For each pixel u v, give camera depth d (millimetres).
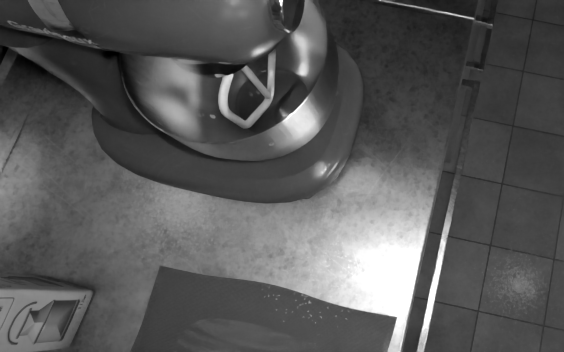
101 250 601
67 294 545
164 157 593
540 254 1477
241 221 611
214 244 604
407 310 586
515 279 1459
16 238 603
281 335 577
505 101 1598
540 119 1584
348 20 681
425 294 1446
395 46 672
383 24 680
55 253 599
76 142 634
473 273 1462
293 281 593
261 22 342
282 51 596
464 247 1481
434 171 629
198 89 567
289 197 593
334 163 599
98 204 615
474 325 1425
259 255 601
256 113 553
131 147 596
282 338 576
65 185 620
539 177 1536
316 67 587
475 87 746
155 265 597
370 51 670
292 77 609
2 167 622
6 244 602
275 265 598
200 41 337
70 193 618
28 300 494
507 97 1602
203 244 603
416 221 613
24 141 634
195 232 607
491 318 1431
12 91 614
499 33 1659
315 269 597
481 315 1432
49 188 619
